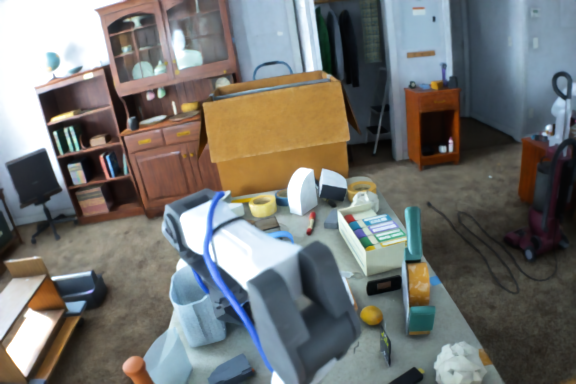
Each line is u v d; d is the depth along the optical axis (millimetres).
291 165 1705
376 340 807
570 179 1791
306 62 3237
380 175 3511
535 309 1652
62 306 1974
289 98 1557
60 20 2962
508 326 1603
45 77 3167
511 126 3969
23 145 3422
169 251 2799
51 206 3735
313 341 343
